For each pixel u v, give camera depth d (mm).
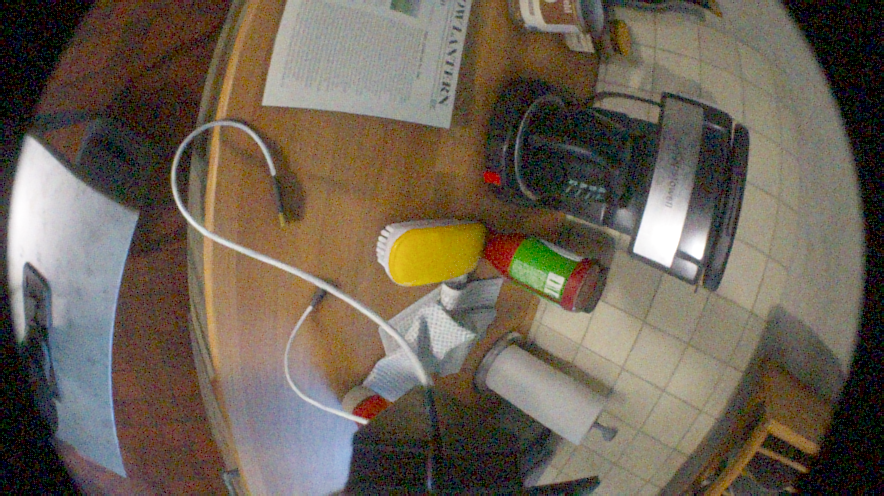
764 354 370
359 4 245
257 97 235
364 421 229
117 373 812
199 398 1146
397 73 303
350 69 271
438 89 341
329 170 308
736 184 221
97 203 185
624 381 589
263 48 218
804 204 283
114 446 212
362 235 361
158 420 993
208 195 253
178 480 1089
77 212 163
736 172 224
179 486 1092
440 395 167
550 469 703
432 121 351
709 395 452
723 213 243
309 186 300
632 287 580
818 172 217
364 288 389
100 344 211
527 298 678
